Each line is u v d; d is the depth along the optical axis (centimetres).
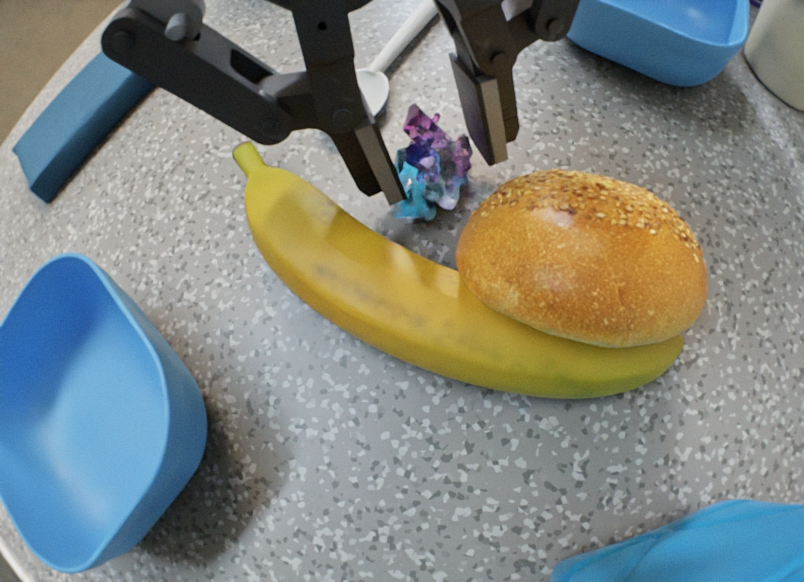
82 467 14.1
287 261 14.0
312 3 8.5
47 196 19.5
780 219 16.3
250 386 15.6
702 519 9.9
